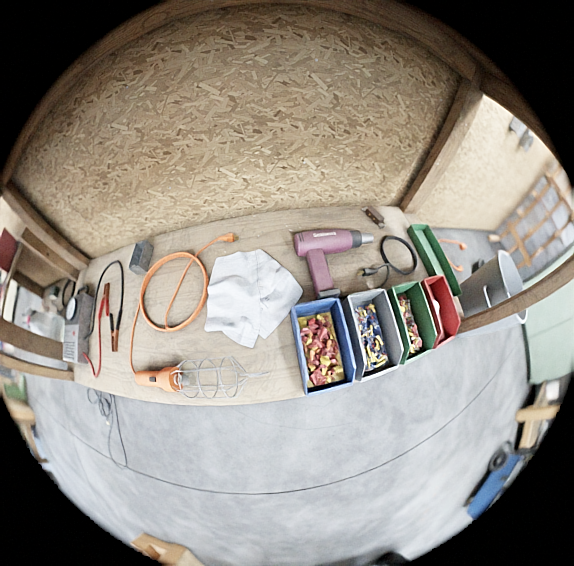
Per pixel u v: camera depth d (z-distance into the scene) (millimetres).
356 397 489
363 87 224
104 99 101
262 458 401
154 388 337
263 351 392
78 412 332
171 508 219
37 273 365
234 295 441
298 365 379
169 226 545
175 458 365
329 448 415
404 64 131
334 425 451
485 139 223
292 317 383
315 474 369
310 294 451
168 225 540
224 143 342
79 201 283
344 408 475
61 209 252
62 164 147
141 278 467
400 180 505
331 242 444
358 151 405
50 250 307
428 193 488
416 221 580
